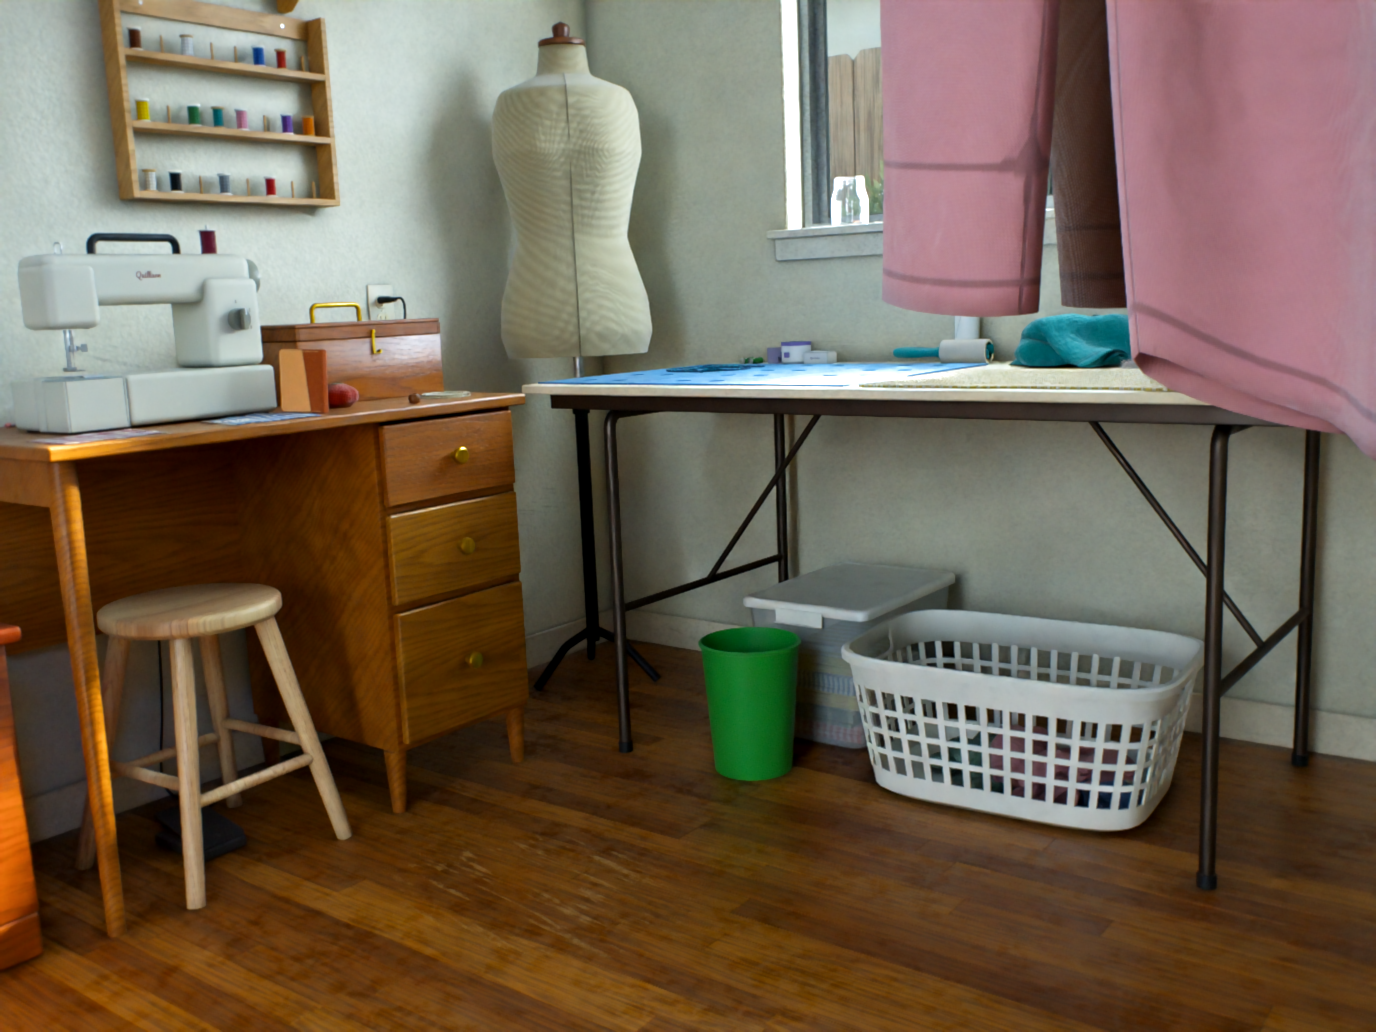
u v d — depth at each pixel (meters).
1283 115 0.459
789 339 3.095
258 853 2.232
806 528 3.150
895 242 0.550
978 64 0.490
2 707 1.829
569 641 3.125
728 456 3.259
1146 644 2.421
